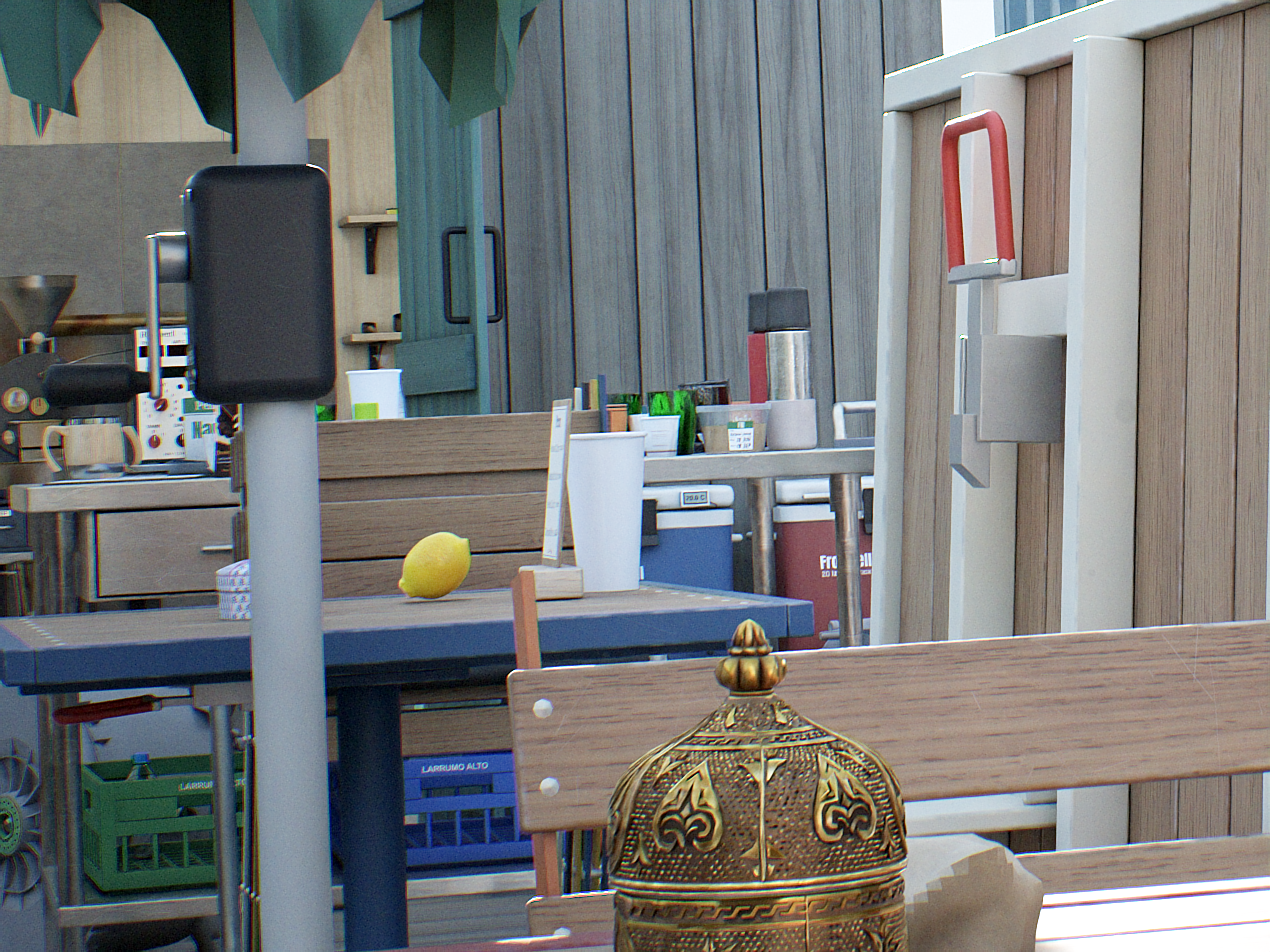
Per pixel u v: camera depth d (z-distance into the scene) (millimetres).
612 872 827
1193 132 1997
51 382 2522
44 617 3829
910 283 2464
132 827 5710
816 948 809
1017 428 2128
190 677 3455
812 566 7910
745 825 808
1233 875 1622
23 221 10826
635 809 819
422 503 4376
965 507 2227
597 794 1540
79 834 5600
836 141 8397
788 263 8343
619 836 823
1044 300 2162
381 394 6173
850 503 5983
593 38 8246
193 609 3862
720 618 3376
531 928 1517
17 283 10240
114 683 3433
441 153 7755
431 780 6257
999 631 2229
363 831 3579
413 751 4342
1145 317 2052
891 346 2466
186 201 2570
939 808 2069
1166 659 1641
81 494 5601
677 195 8278
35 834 6559
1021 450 2237
